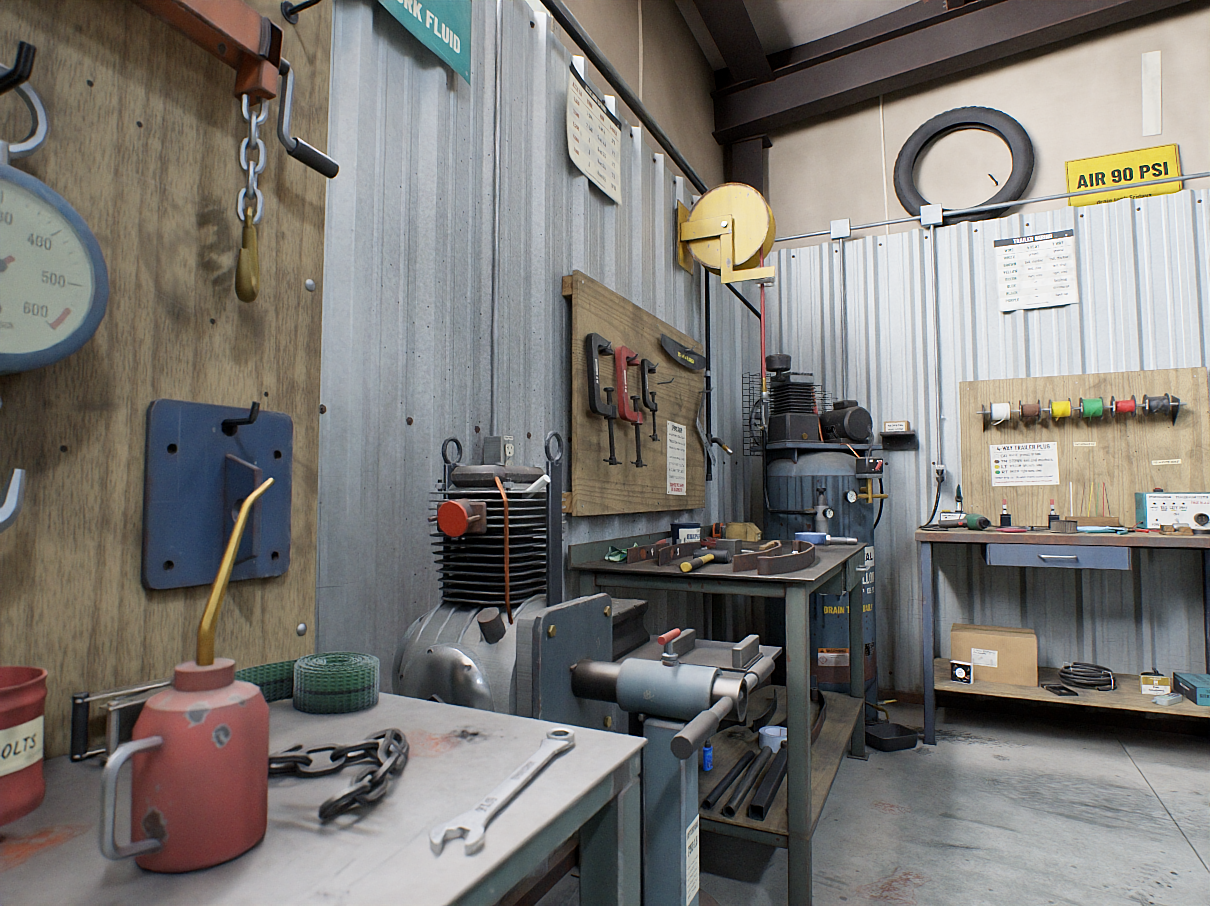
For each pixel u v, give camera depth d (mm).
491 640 943
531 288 1897
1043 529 3048
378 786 470
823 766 2073
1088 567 2667
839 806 2327
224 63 678
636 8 3021
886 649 3556
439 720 630
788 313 3857
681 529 2546
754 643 1501
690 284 3103
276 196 731
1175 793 2382
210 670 396
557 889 1841
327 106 795
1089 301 3240
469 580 1015
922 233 3580
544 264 1911
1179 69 3234
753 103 3922
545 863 1829
